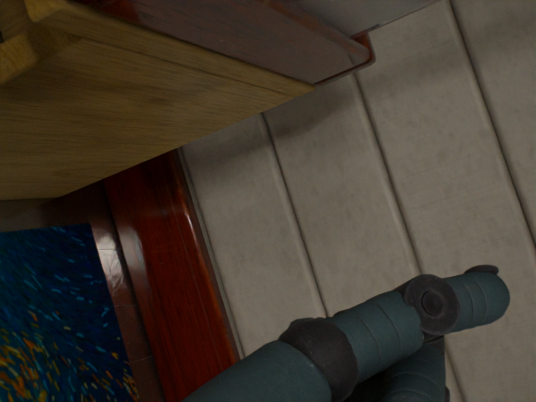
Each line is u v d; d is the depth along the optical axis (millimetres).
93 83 271
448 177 436
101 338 475
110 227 526
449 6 435
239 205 499
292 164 481
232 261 503
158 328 515
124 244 525
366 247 461
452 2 433
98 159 404
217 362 495
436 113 438
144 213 516
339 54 340
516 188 422
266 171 489
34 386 410
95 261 496
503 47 419
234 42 275
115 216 527
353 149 462
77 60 243
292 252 483
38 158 359
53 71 246
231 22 252
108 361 474
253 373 153
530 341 420
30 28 235
